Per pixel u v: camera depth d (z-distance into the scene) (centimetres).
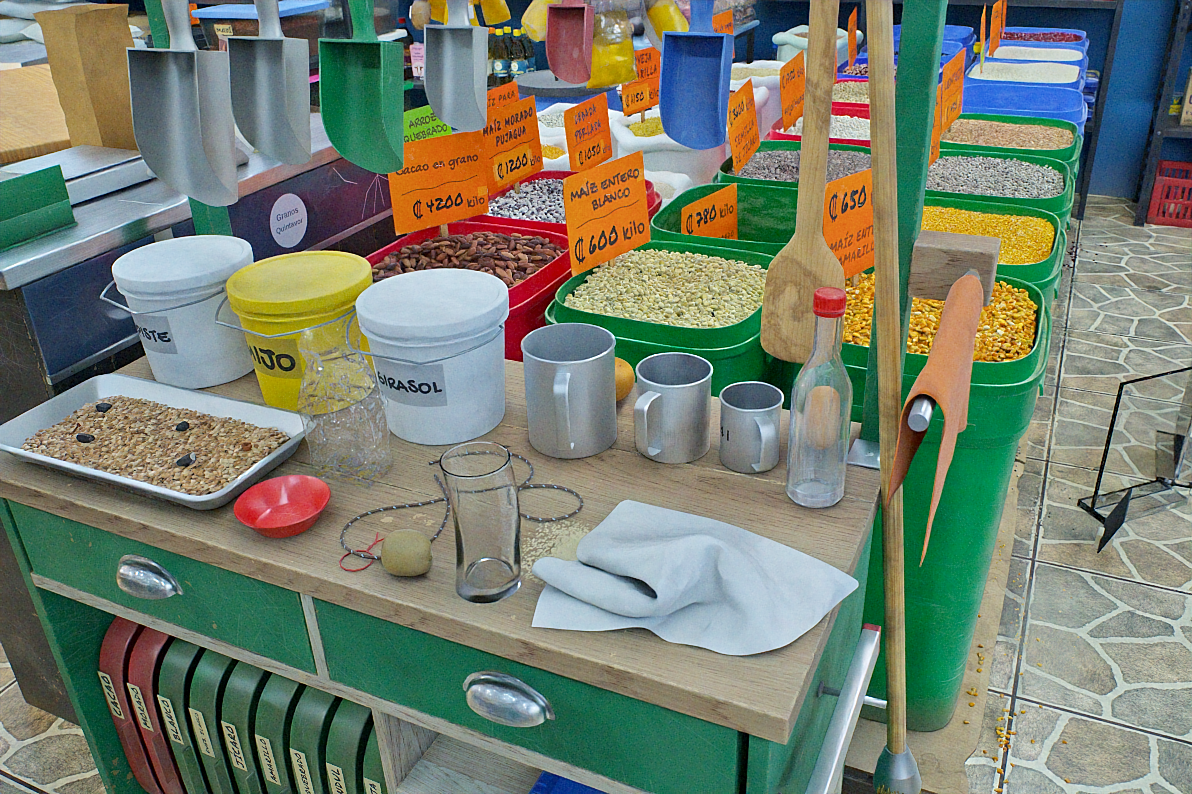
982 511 140.2
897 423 103.5
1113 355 308.6
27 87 281.8
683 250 173.8
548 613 91.3
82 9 176.2
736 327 142.5
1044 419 275.3
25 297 134.1
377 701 108.4
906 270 105.8
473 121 113.6
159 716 145.9
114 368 150.0
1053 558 221.1
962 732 162.2
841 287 103.6
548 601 92.4
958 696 164.7
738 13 401.4
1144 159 435.3
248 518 105.4
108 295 146.1
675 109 102.8
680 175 242.1
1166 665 190.6
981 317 144.7
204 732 134.6
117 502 111.2
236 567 103.4
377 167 122.2
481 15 544.7
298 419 120.6
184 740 138.3
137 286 127.0
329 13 427.5
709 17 97.0
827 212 144.7
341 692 110.7
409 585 96.4
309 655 110.1
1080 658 193.3
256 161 175.8
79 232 143.4
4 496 118.0
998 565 200.0
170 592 114.8
